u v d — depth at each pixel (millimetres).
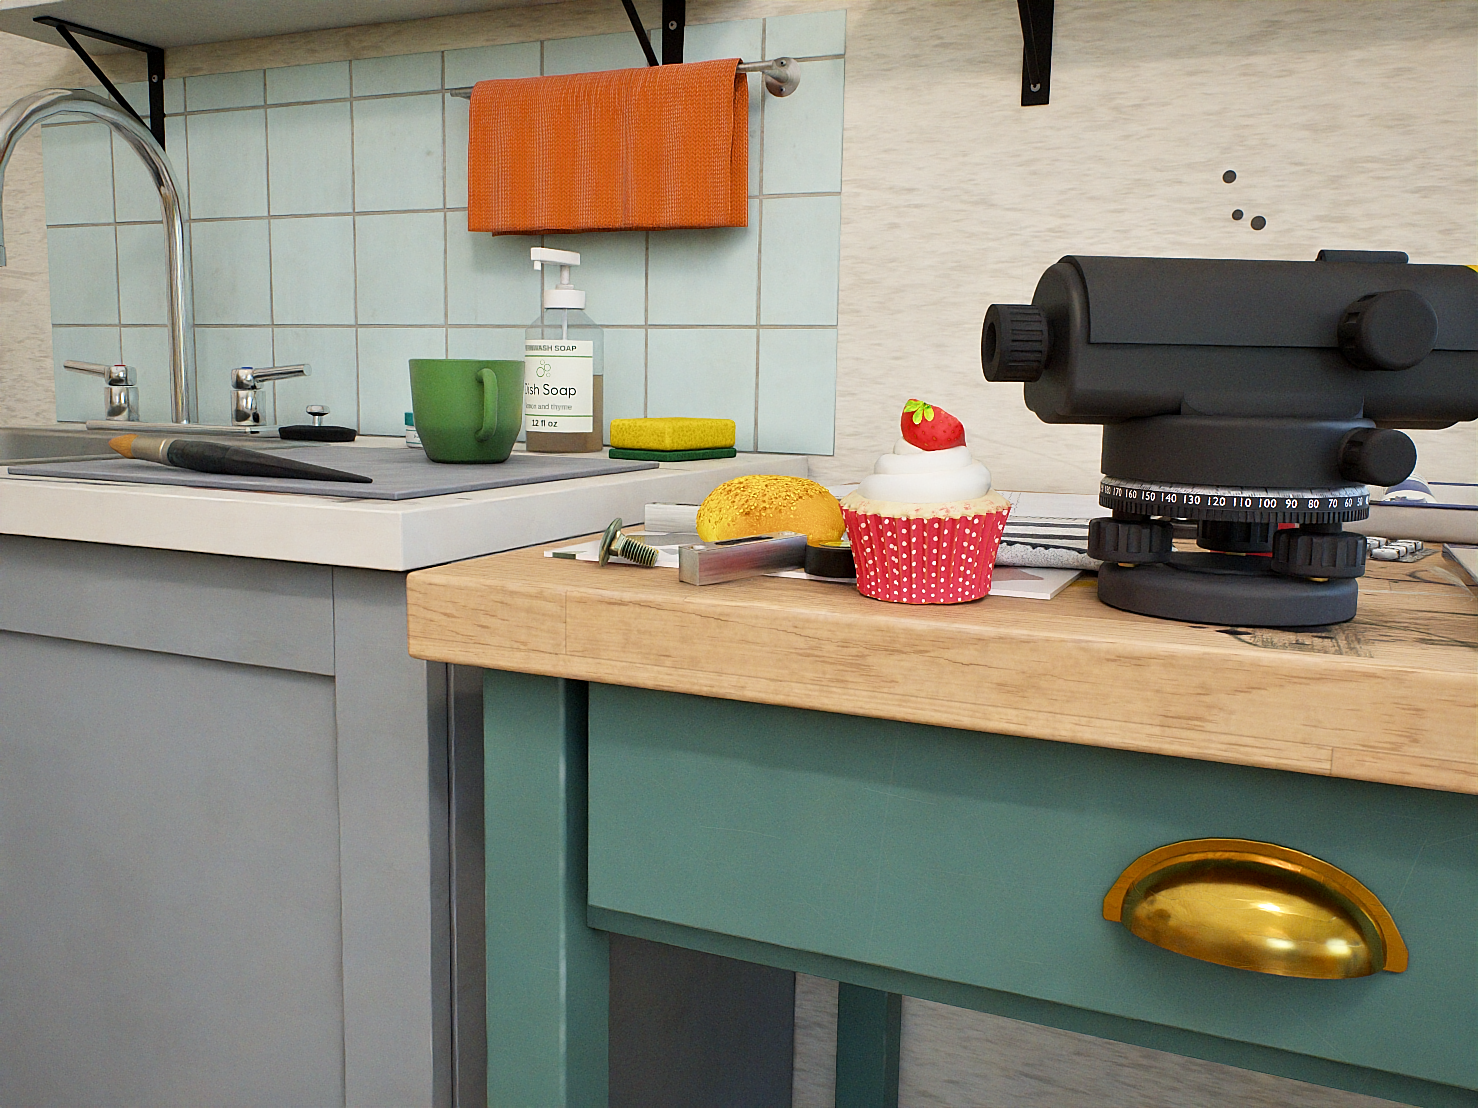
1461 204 926
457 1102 726
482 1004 740
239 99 1362
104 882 806
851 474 1137
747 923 568
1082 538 663
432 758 685
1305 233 969
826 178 1112
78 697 796
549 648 558
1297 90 960
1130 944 500
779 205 1132
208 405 1429
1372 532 770
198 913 775
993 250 1064
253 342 1393
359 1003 720
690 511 715
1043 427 1064
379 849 701
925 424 520
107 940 811
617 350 1214
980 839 520
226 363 1412
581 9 1191
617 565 615
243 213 1378
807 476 1154
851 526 534
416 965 700
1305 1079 499
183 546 707
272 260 1369
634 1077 921
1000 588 550
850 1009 1125
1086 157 1026
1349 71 945
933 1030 1166
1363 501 494
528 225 1175
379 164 1299
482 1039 743
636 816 585
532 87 1158
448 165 1266
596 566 610
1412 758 425
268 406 1395
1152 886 481
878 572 526
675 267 1180
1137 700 459
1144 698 458
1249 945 456
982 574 529
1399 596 565
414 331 1305
